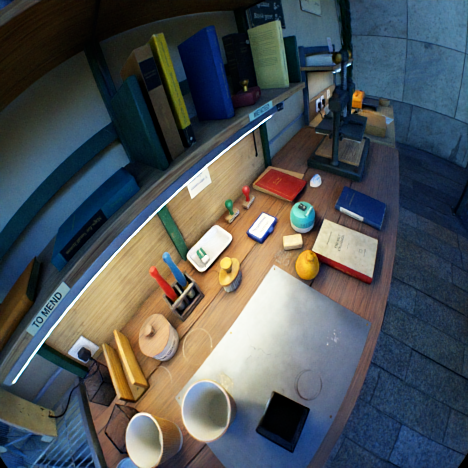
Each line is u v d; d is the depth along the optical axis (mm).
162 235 575
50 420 263
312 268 439
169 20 395
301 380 324
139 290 553
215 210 730
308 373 328
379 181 629
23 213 241
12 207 236
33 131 241
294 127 1137
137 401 359
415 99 1619
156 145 274
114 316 495
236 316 474
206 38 294
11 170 218
